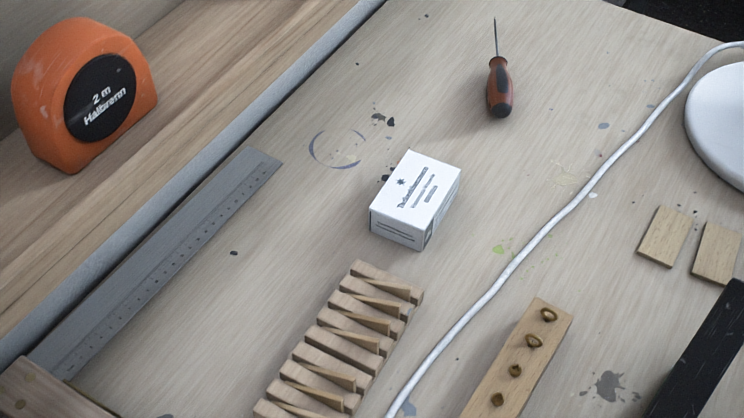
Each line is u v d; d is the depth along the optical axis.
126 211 0.409
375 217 0.623
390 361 0.564
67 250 0.380
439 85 0.759
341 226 0.644
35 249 0.365
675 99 0.753
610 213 0.658
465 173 0.685
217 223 0.638
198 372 0.555
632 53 0.797
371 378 0.538
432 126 0.722
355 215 0.651
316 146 0.702
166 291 0.599
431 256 0.626
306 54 0.761
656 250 0.629
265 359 0.563
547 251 0.631
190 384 0.549
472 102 0.744
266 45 0.466
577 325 0.587
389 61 0.781
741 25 2.311
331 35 0.791
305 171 0.682
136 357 0.562
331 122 0.723
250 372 0.556
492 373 0.533
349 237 0.636
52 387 0.528
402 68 0.775
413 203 0.622
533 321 0.560
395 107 0.738
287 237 0.635
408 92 0.752
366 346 0.550
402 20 0.825
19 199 0.403
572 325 0.587
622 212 0.659
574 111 0.739
